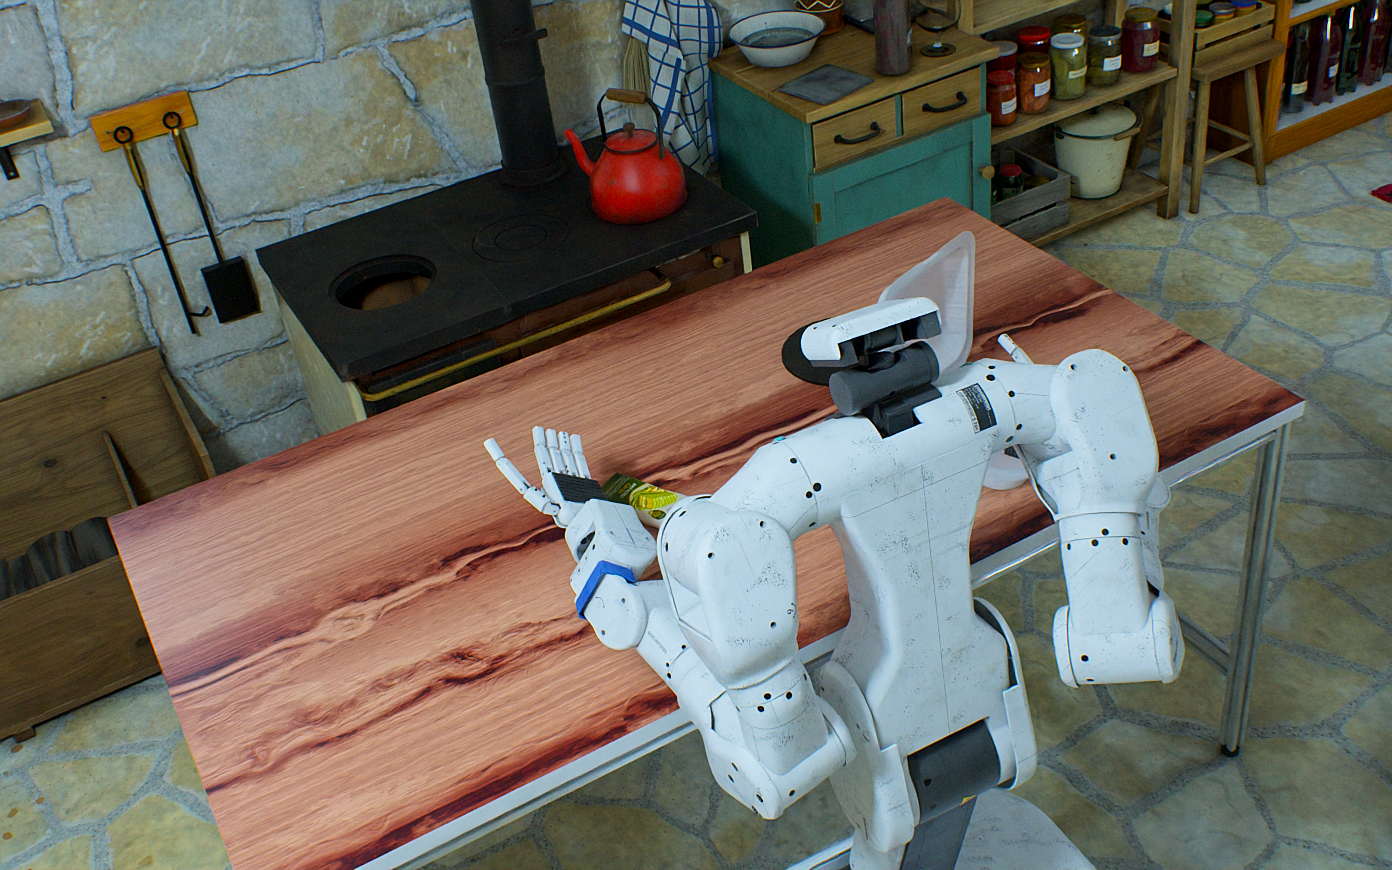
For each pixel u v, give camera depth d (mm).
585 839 2675
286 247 2993
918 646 1651
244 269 3233
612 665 1919
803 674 1546
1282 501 3213
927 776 1730
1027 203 3981
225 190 3173
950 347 2440
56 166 2979
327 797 1789
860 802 1759
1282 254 4046
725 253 2926
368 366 2617
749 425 2323
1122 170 4171
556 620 2003
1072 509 1608
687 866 2600
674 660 1733
